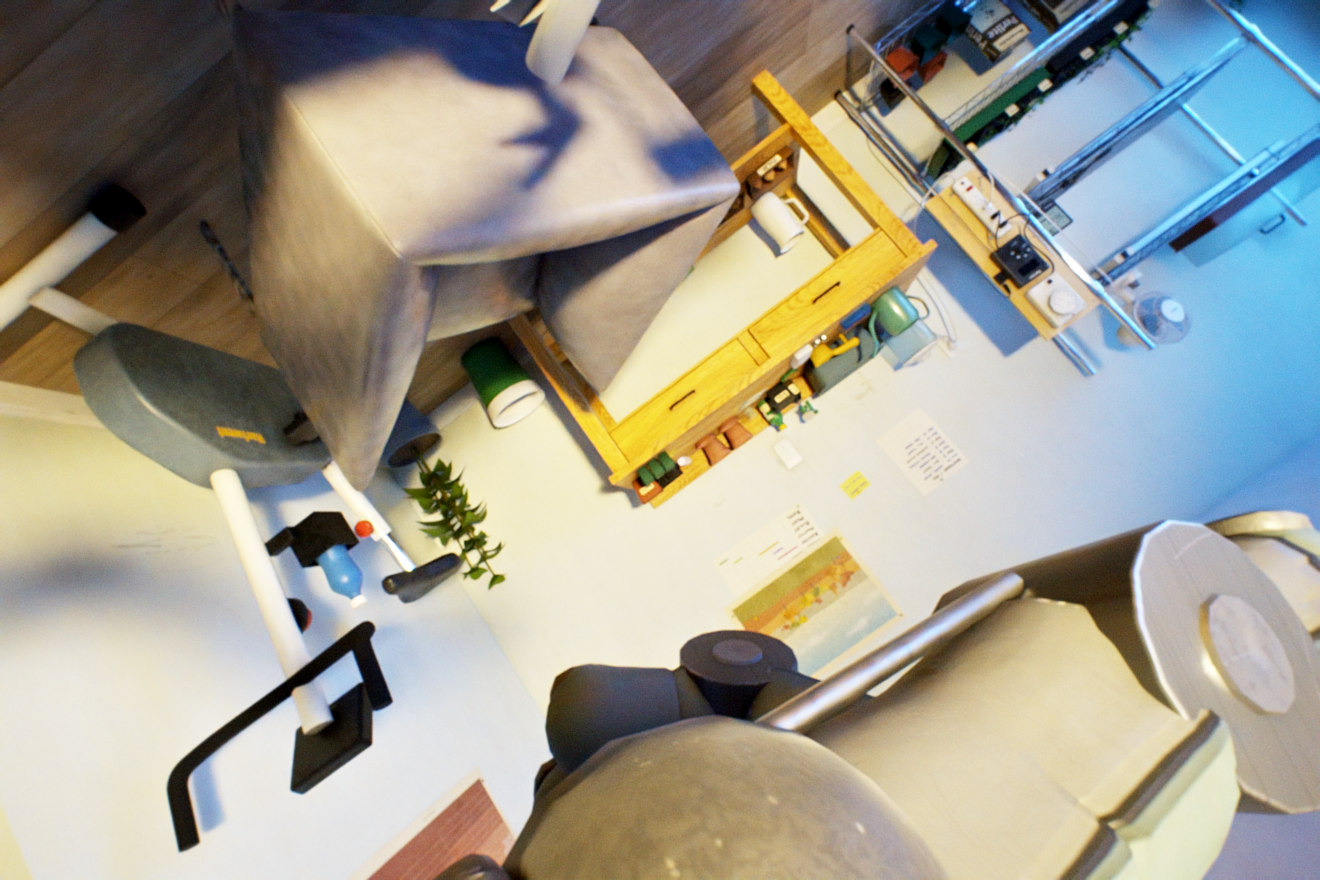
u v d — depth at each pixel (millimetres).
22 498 1331
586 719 84
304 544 1338
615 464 2161
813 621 2507
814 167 2701
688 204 1101
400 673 2031
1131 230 2454
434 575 1796
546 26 595
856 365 2529
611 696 86
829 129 2701
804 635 2508
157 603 1445
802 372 2556
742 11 1897
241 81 885
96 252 1329
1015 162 2557
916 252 2028
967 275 2545
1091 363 2430
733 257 2723
